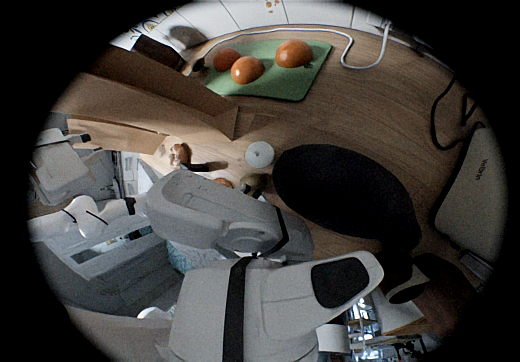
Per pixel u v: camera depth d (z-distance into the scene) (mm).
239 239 89
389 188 64
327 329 398
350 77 101
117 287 1177
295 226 143
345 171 67
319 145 81
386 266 133
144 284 1792
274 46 103
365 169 66
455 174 71
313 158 74
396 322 314
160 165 337
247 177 186
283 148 184
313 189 76
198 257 477
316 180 74
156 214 54
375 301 622
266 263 62
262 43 104
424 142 93
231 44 121
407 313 297
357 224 78
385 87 86
